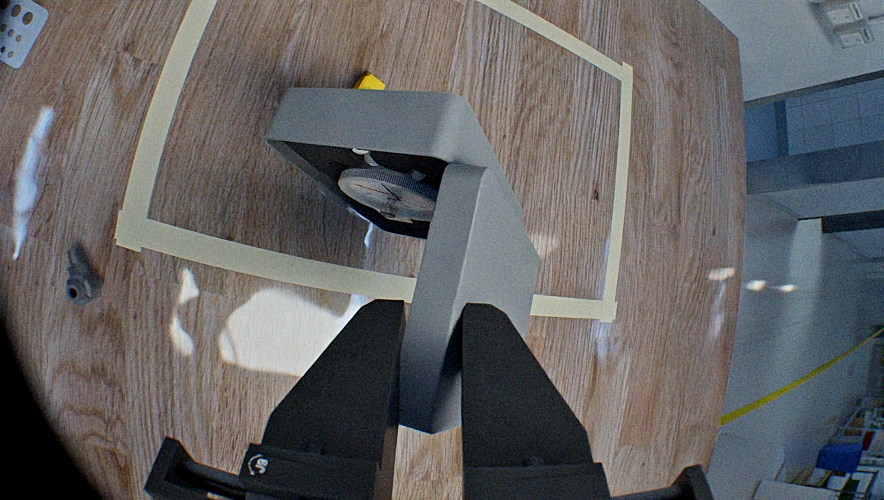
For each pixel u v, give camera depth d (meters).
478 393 0.123
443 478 0.401
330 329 0.368
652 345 0.612
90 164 0.262
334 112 0.197
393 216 0.239
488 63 0.505
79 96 0.258
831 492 0.905
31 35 0.224
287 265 0.356
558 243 0.529
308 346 0.354
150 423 0.254
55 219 0.236
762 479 1.148
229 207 0.333
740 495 1.166
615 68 0.633
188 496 0.071
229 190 0.335
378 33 0.432
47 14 0.235
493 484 0.089
